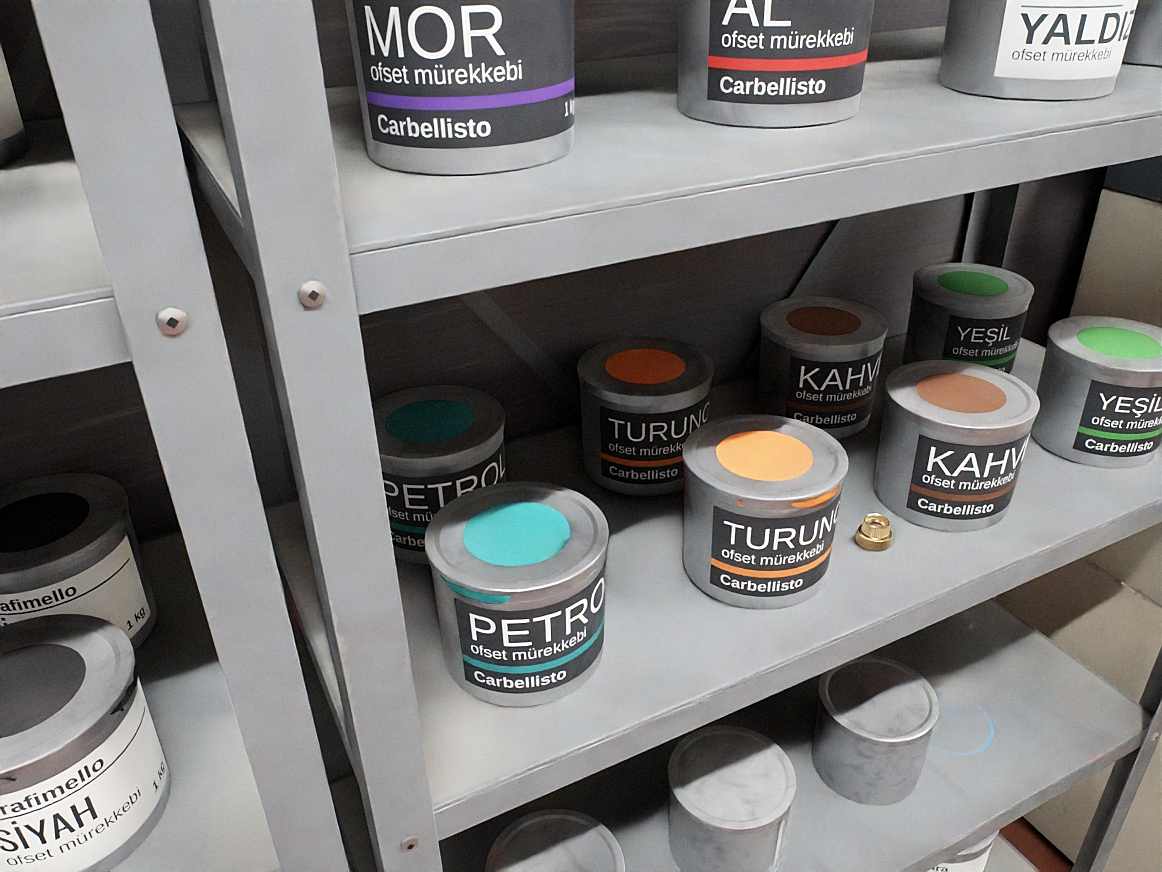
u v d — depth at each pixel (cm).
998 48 62.1
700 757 93.9
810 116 56.4
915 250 113.0
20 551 63.2
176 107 67.2
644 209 45.1
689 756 94.0
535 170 49.2
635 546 79.7
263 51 34.0
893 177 51.6
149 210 34.6
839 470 69.5
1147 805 130.8
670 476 85.4
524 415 96.9
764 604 71.9
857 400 92.7
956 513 79.3
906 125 56.8
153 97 33.0
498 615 59.7
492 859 84.2
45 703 50.9
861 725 97.0
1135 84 67.4
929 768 104.9
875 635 71.8
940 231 113.6
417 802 55.6
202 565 42.1
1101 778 137.1
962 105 61.7
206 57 69.0
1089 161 58.8
